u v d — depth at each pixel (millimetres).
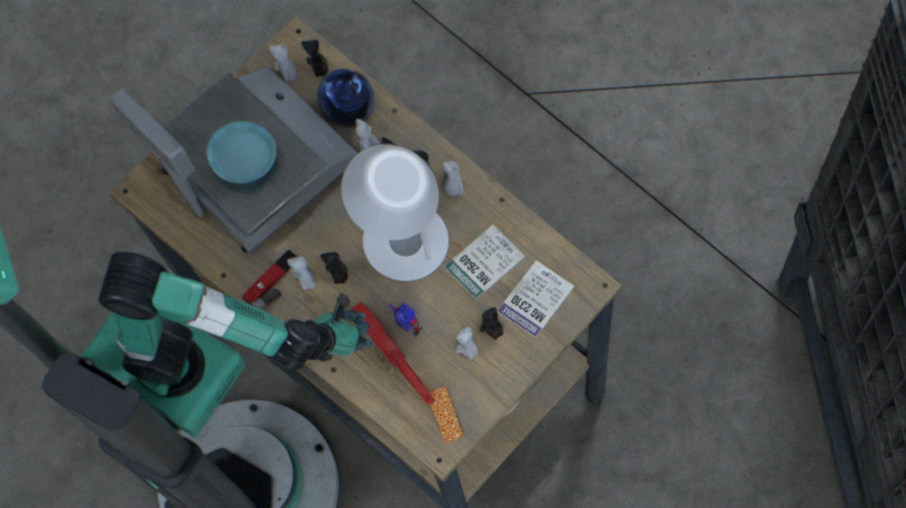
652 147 4063
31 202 3862
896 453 3146
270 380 3809
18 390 3742
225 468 3587
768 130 4107
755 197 4056
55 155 3898
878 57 2732
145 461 2829
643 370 3909
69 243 3845
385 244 3022
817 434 3912
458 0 4113
